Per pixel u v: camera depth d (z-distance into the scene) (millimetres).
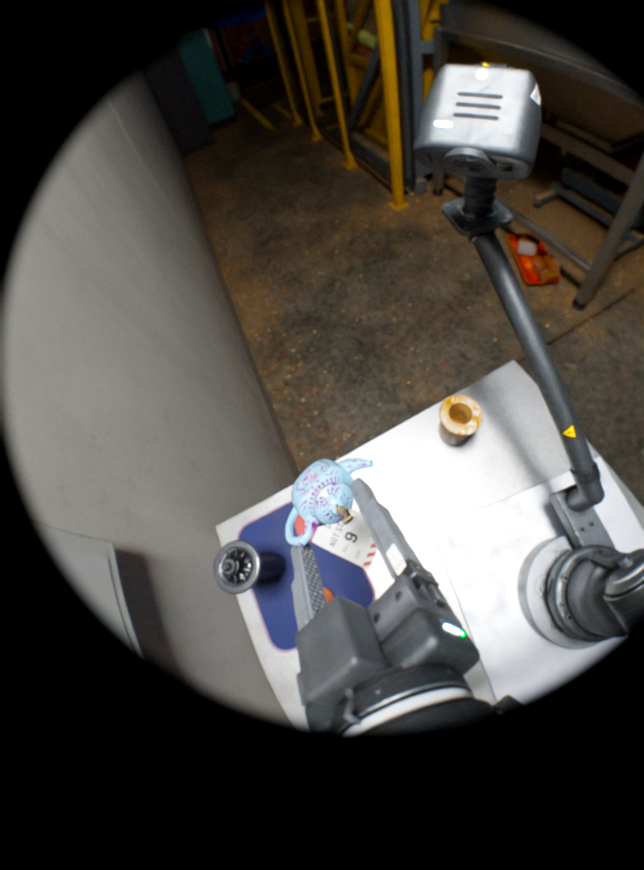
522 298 345
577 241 2036
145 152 1446
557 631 348
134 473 398
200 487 552
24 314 313
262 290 2123
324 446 1510
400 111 1897
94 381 405
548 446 530
